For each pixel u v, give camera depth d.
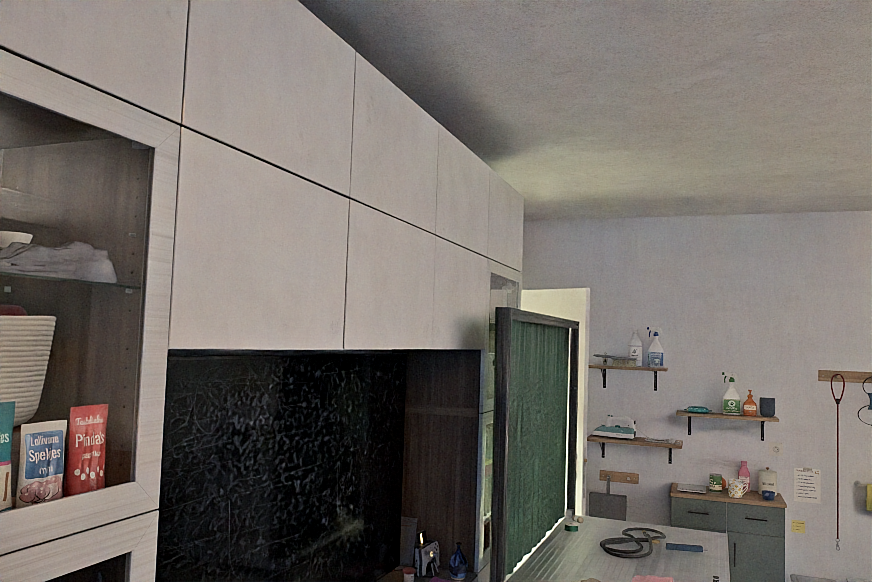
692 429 4.552
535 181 3.814
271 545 1.885
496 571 2.363
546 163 3.426
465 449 2.814
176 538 1.540
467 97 2.536
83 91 0.974
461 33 2.009
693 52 2.082
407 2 1.834
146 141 1.086
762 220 4.490
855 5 1.764
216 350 1.890
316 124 1.568
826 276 4.334
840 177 3.496
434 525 2.839
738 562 4.075
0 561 0.862
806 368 4.338
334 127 1.645
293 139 1.480
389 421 2.600
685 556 2.907
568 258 4.927
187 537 1.573
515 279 3.274
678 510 4.214
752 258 4.495
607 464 4.731
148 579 1.097
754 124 2.725
